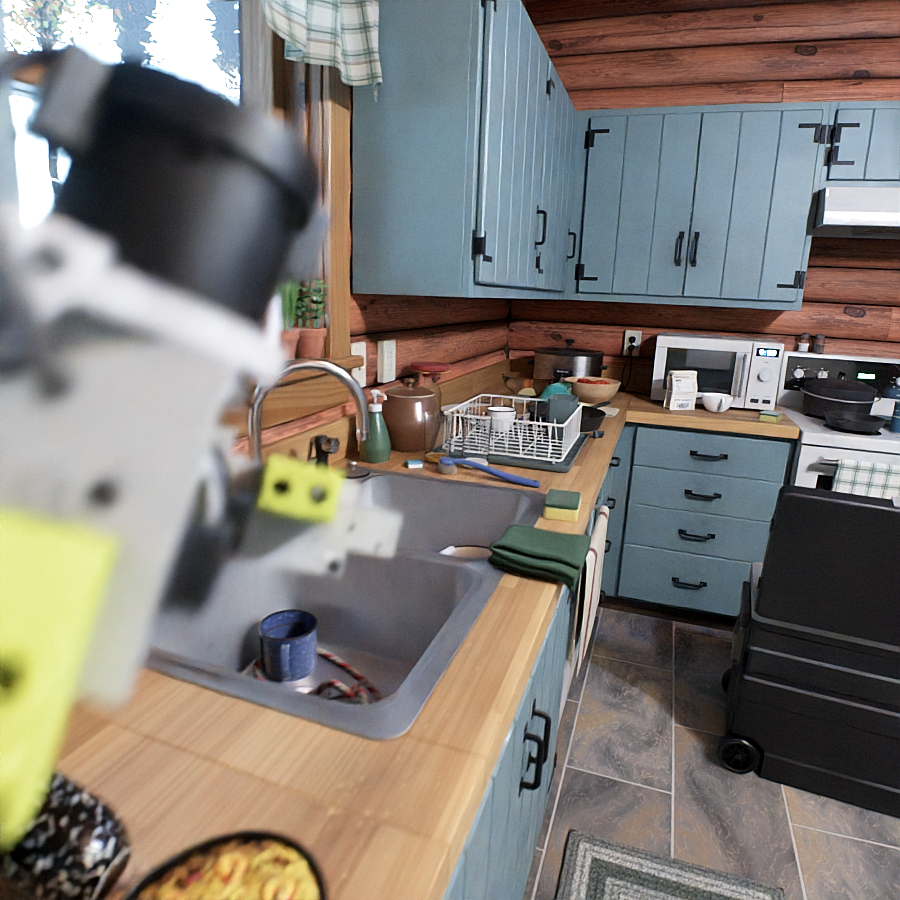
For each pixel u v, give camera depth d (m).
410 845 0.450
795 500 1.399
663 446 2.300
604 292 2.521
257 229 0.138
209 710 0.589
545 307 2.946
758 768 1.715
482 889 0.745
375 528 0.276
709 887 1.340
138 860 0.420
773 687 1.612
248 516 0.205
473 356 2.612
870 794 1.554
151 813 0.465
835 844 1.460
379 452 1.455
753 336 2.671
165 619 0.789
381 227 1.423
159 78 0.122
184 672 0.640
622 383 2.768
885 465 1.954
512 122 1.489
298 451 1.308
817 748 1.596
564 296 2.600
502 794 0.797
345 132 1.333
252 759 0.529
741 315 2.652
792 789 1.640
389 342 1.684
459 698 0.624
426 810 0.483
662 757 1.760
